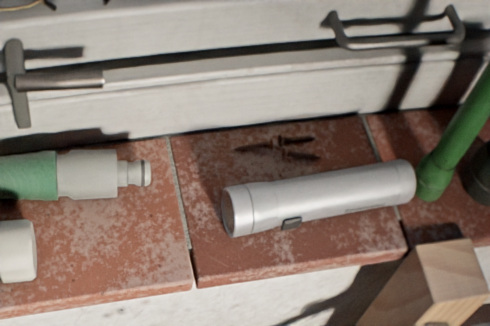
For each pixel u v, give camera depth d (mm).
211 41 415
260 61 424
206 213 438
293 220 416
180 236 431
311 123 471
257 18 405
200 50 433
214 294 495
